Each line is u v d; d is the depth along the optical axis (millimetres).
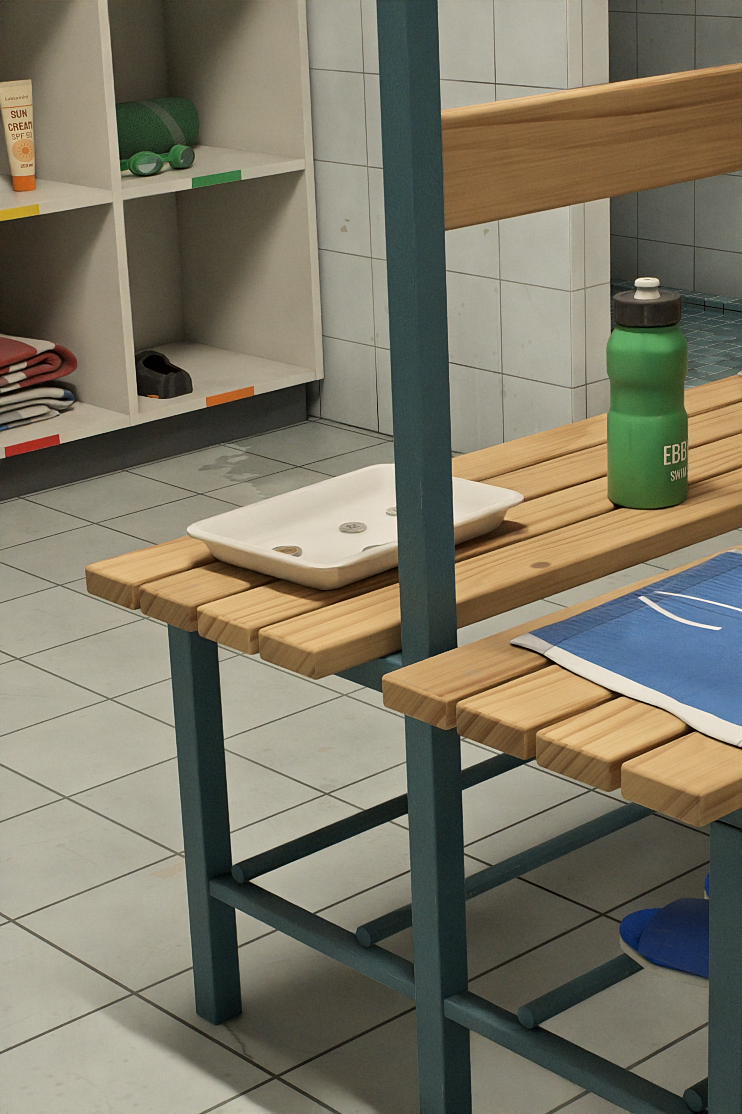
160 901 2177
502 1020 1663
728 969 1453
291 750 2516
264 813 2360
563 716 1472
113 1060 1900
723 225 4394
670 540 1841
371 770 2454
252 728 2582
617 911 2118
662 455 1866
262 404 3810
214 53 3821
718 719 1435
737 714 1440
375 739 2536
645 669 1522
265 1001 1985
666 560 3092
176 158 3618
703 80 1679
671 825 2291
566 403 3433
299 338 3834
